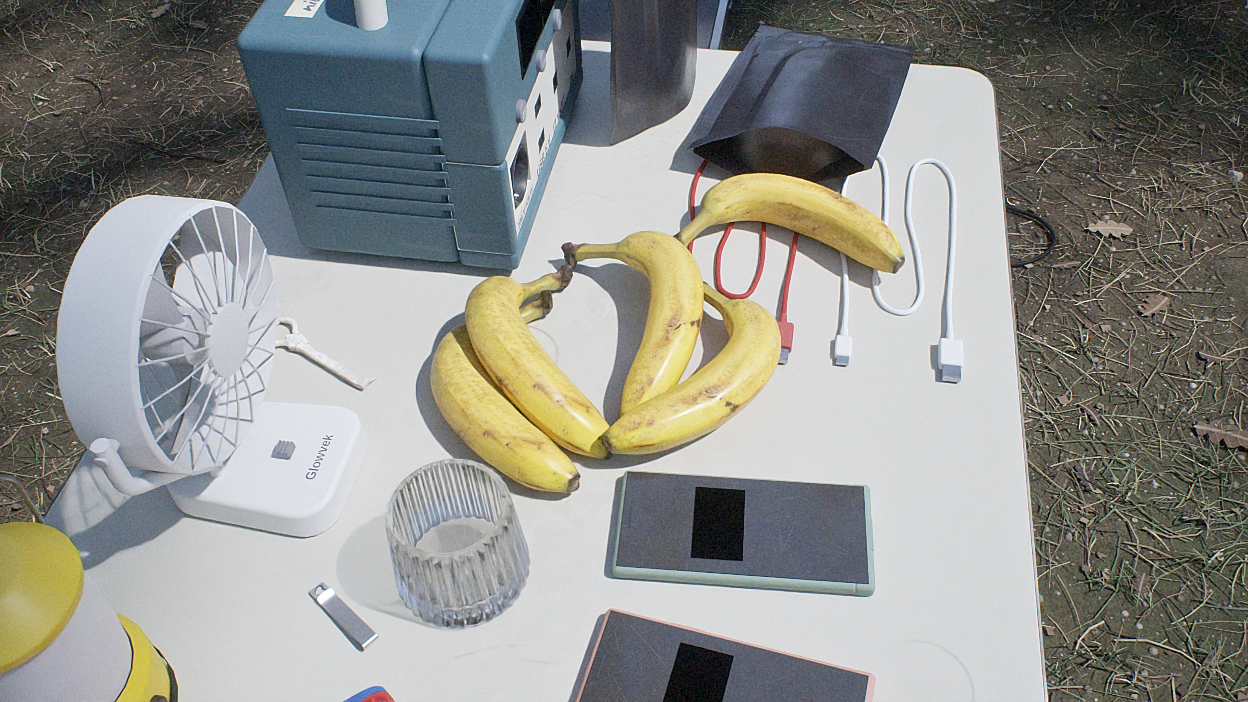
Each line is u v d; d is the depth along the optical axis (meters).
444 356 0.729
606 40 2.259
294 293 0.820
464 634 0.630
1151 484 1.535
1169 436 1.589
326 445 0.690
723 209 0.831
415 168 0.759
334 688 0.610
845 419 0.728
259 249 0.664
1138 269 1.820
